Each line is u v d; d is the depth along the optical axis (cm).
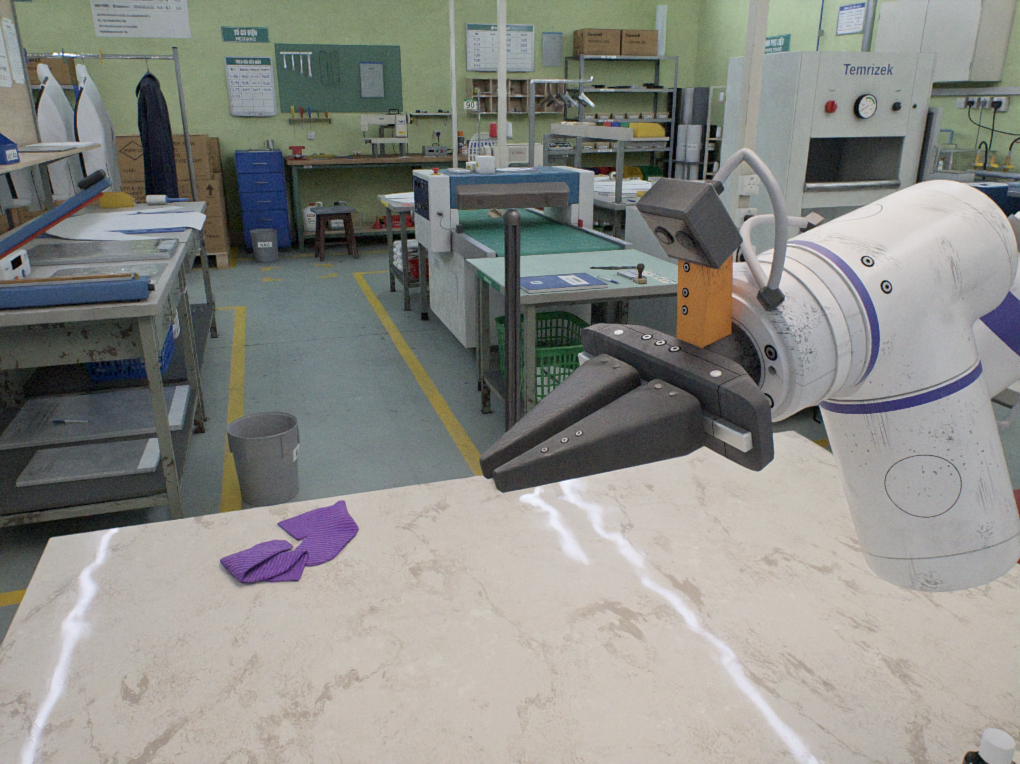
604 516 120.7
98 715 81.6
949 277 46.1
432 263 458.7
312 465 302.3
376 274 644.5
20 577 231.0
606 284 280.7
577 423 41.3
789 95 285.4
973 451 47.6
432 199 392.7
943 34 523.4
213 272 654.5
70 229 341.0
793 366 42.9
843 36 649.4
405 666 88.6
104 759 76.1
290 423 280.7
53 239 322.3
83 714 81.7
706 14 837.0
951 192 48.9
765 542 113.4
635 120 819.9
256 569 105.7
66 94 699.8
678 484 130.8
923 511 48.7
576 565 107.9
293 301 556.3
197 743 78.0
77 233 329.1
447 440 324.5
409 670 87.9
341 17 746.4
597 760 75.8
